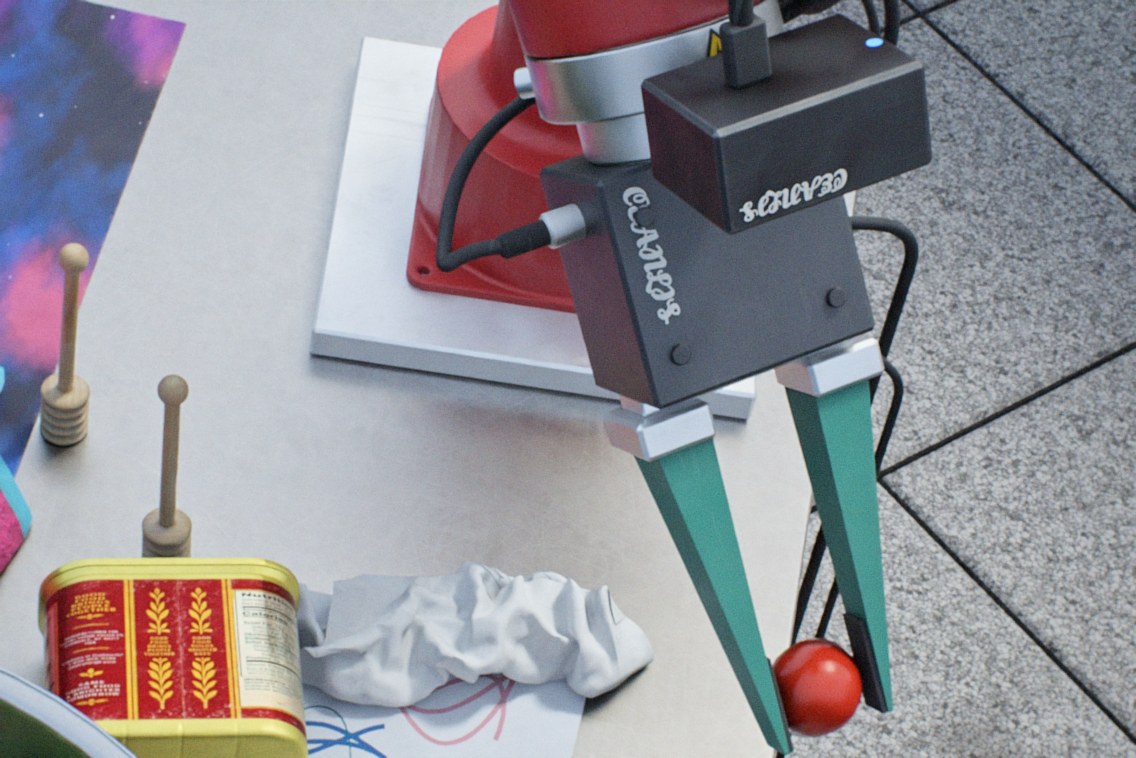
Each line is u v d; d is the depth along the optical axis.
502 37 1.392
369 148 1.496
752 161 0.875
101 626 1.240
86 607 1.246
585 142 0.970
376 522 1.367
